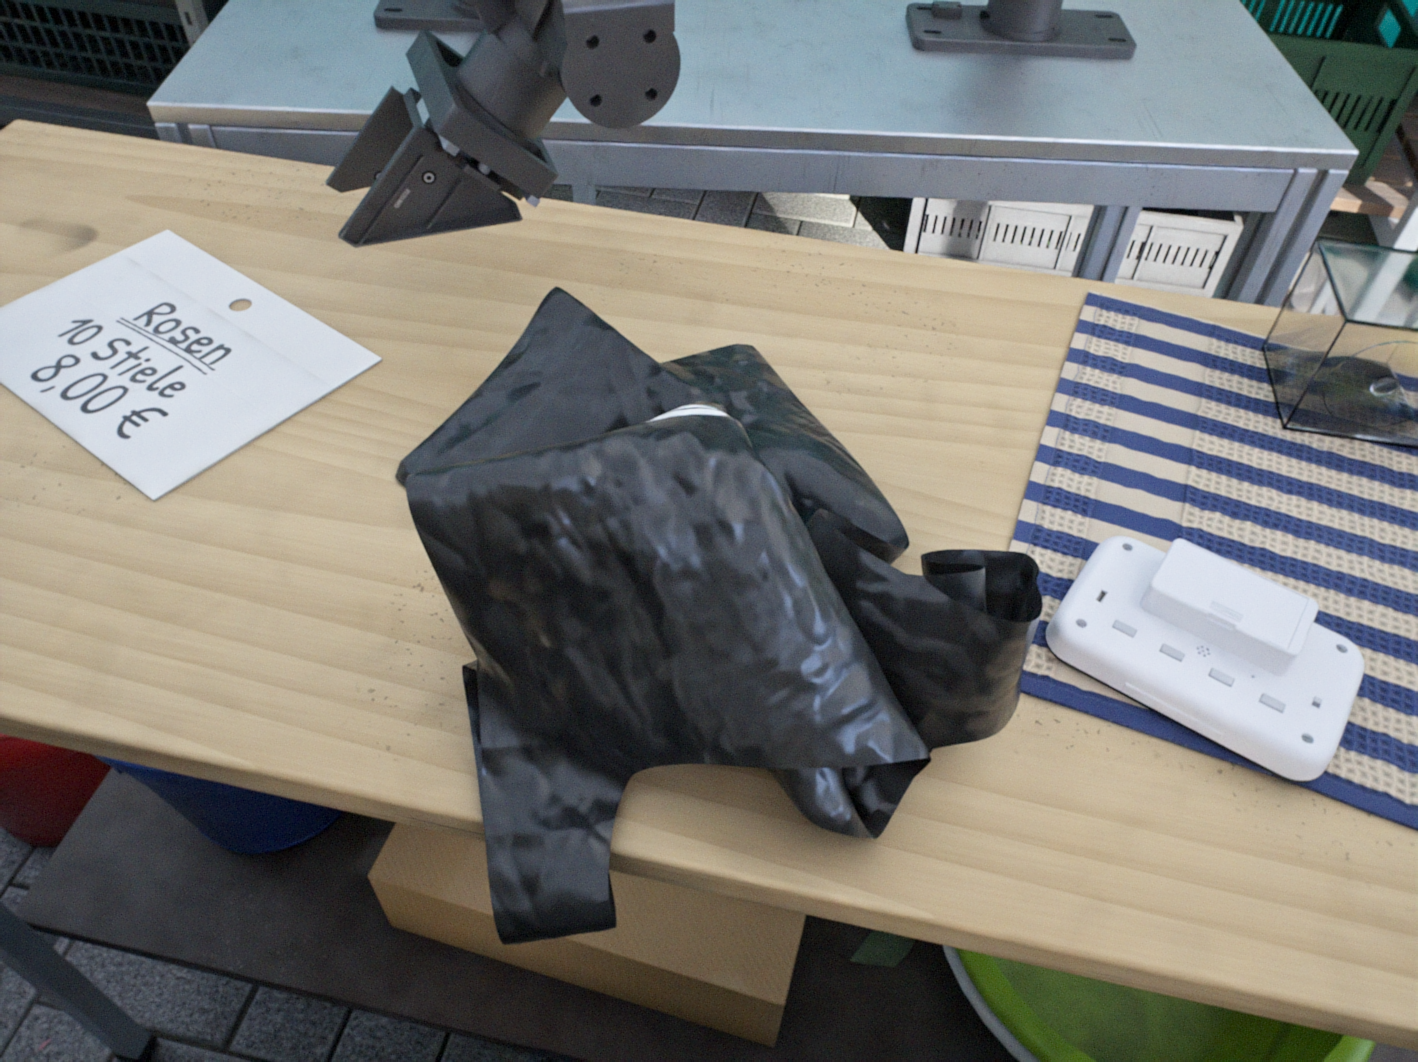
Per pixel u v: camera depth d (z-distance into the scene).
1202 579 0.477
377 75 0.821
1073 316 0.672
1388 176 1.829
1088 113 0.821
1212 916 0.411
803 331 0.652
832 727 0.385
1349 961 0.401
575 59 0.509
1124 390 0.621
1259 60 0.898
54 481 0.544
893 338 0.650
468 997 0.873
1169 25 0.941
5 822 1.207
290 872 0.938
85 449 0.560
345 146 0.805
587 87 0.521
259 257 0.684
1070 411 0.606
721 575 0.383
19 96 2.062
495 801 0.425
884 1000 0.883
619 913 0.822
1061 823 0.435
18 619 0.485
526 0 0.527
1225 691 0.455
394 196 0.592
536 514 0.382
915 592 0.406
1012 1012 0.731
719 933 0.815
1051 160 0.807
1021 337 0.655
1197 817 0.439
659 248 0.707
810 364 0.630
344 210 0.724
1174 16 0.955
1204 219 1.960
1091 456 0.581
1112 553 0.507
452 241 0.704
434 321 0.645
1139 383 0.626
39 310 0.636
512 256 0.695
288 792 0.446
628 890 0.835
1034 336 0.657
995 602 0.490
